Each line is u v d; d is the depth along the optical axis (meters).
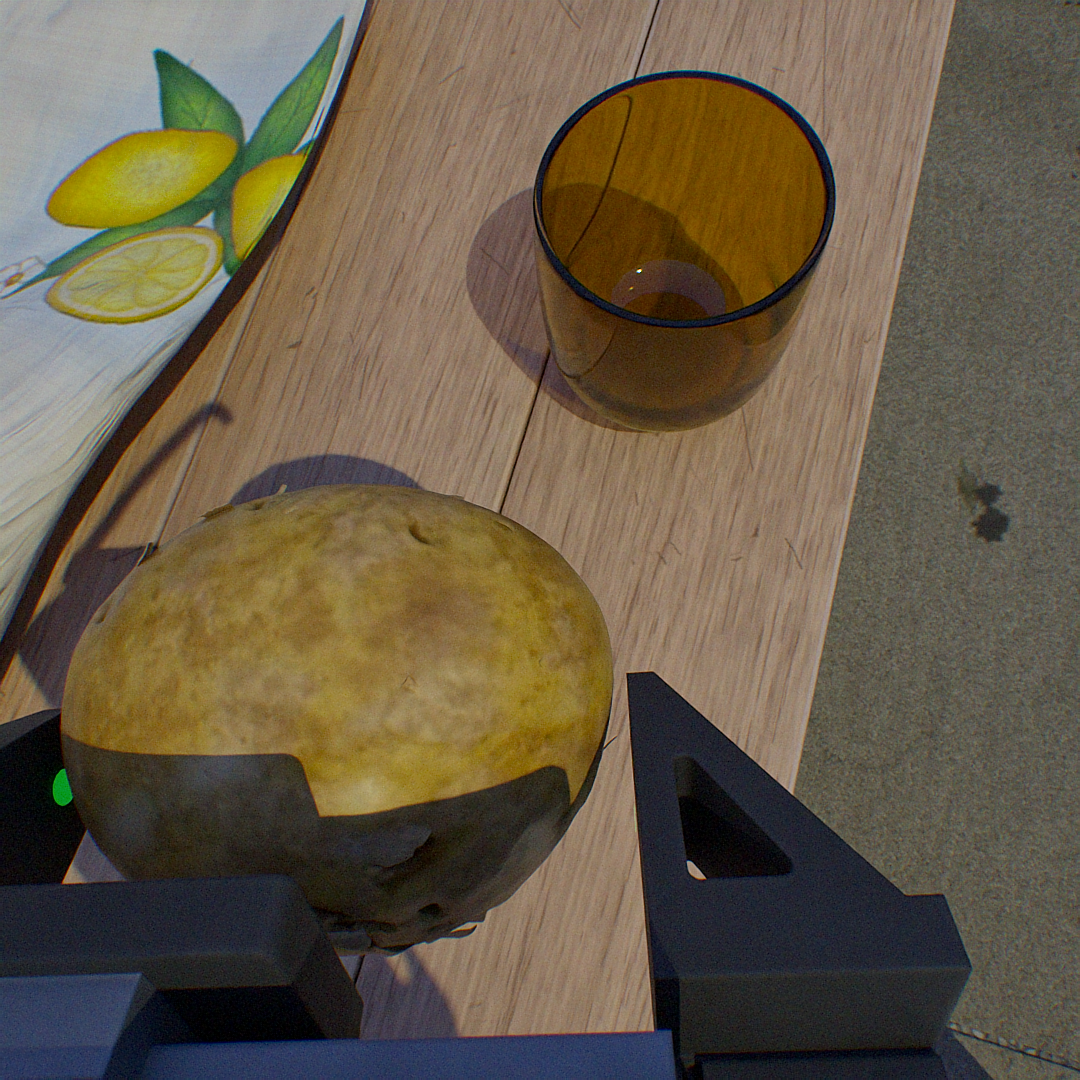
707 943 0.088
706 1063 0.097
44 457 0.240
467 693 0.102
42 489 0.243
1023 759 0.941
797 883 0.093
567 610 0.113
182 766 0.102
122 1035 0.066
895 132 0.310
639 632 0.269
